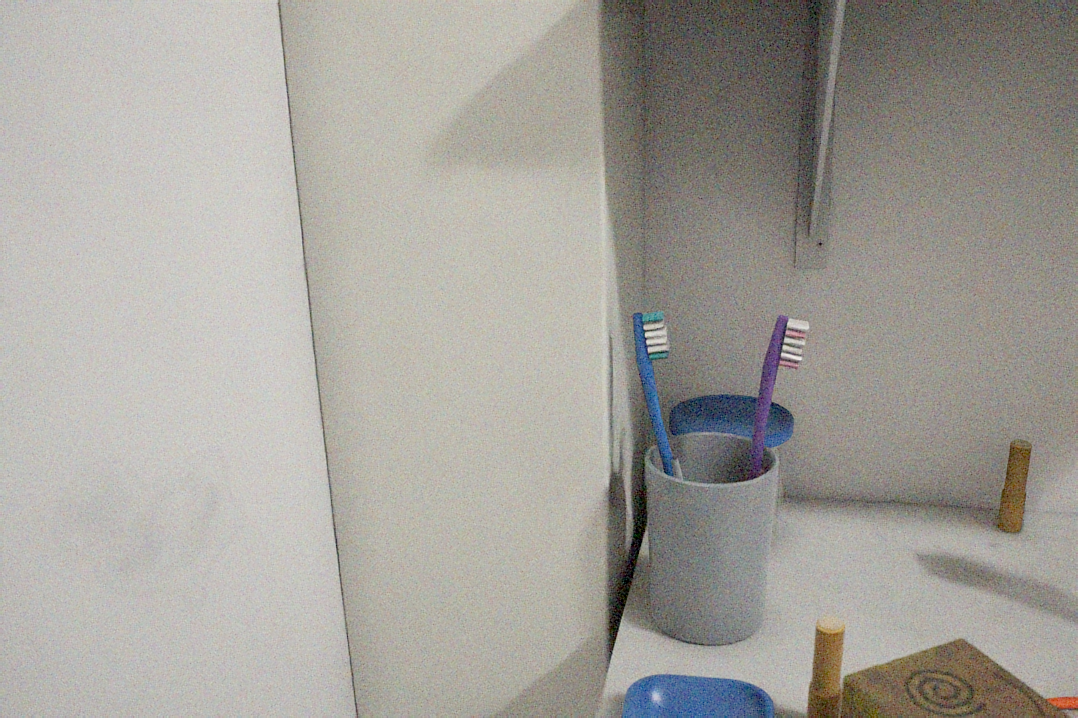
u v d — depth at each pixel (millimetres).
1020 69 617
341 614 647
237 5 488
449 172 536
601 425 565
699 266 705
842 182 664
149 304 429
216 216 479
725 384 729
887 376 700
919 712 386
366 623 648
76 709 389
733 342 717
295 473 575
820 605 599
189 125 453
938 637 562
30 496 361
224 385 494
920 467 716
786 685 526
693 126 674
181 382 456
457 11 508
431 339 571
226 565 502
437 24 512
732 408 683
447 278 557
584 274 538
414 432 593
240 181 500
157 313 435
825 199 665
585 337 550
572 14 495
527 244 540
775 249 689
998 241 654
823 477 735
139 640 430
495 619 624
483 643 632
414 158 538
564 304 546
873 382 704
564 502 586
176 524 456
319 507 609
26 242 353
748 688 496
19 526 355
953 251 662
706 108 669
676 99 671
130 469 420
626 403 643
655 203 697
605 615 606
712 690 501
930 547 661
